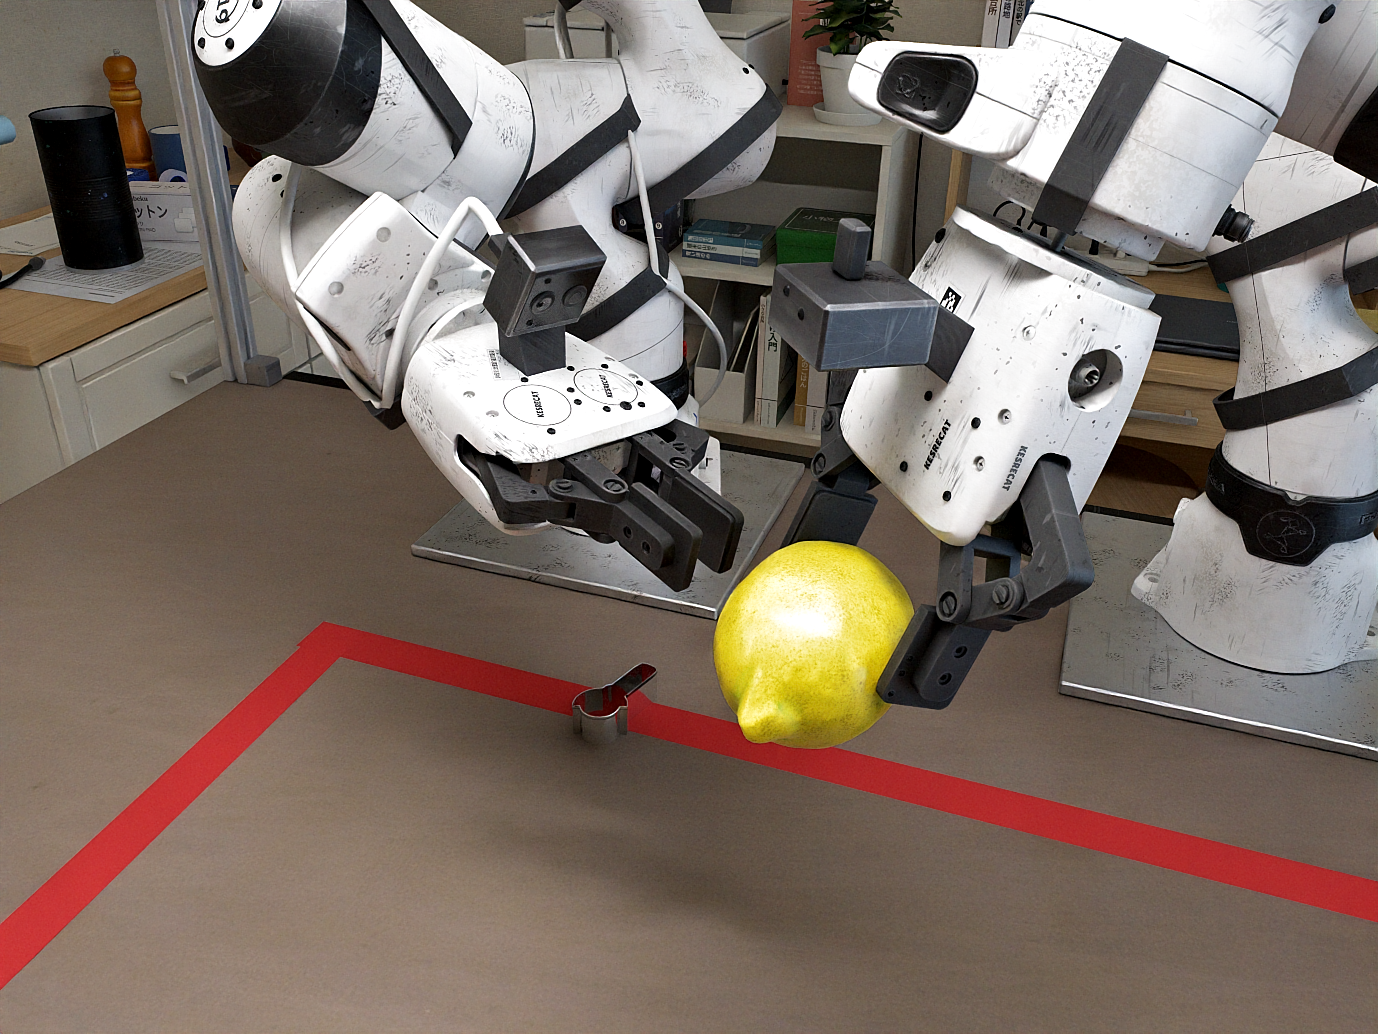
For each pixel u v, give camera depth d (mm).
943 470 415
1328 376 797
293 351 1836
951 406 415
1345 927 694
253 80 532
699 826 757
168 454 1203
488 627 946
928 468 422
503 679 887
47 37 1873
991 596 404
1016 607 395
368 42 543
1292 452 832
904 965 665
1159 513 1921
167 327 1568
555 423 525
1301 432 823
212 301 1322
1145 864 735
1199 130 362
